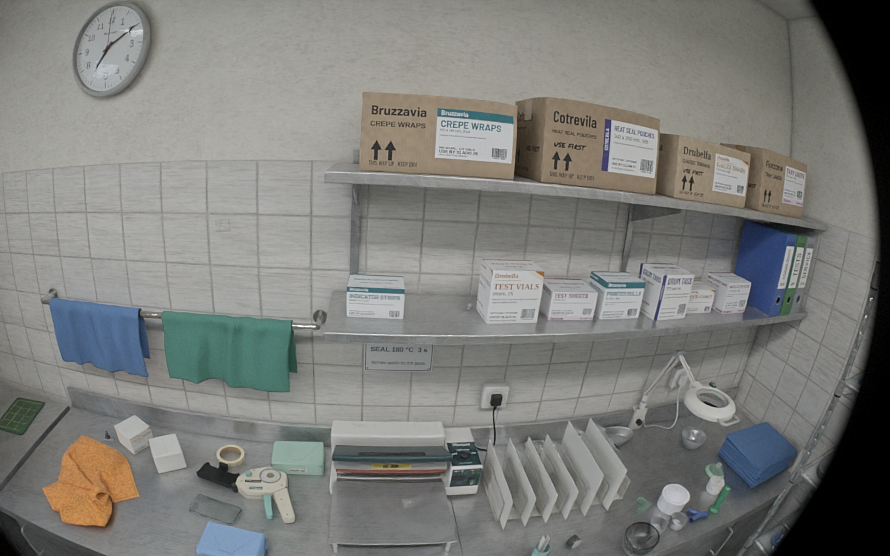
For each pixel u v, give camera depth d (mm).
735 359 1421
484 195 1178
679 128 1151
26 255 1135
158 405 1306
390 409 1342
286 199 1151
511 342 995
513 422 1389
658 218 1226
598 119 893
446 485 1130
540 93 1111
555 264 1243
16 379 1264
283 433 1325
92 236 1139
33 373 1258
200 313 1224
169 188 1121
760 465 938
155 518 898
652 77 1105
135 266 1173
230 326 1131
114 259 1165
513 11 1046
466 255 1220
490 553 915
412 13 1038
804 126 1084
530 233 1214
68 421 1187
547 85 1106
